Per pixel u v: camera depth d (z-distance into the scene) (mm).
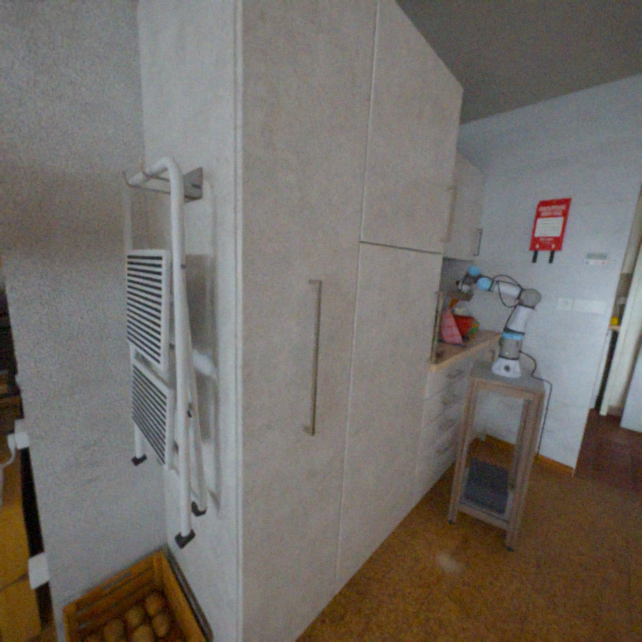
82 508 980
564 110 1848
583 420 1929
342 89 719
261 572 799
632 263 2858
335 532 1034
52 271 832
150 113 870
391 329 1077
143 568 1122
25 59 733
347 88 731
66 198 828
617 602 1231
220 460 760
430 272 1226
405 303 1119
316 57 651
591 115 1766
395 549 1416
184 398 629
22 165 759
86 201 859
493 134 2127
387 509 1312
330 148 723
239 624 782
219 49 576
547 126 1913
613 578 1329
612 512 1707
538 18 1302
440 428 1605
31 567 939
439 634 1092
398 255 1027
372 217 887
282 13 578
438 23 1354
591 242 1820
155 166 604
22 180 763
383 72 815
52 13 752
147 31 825
